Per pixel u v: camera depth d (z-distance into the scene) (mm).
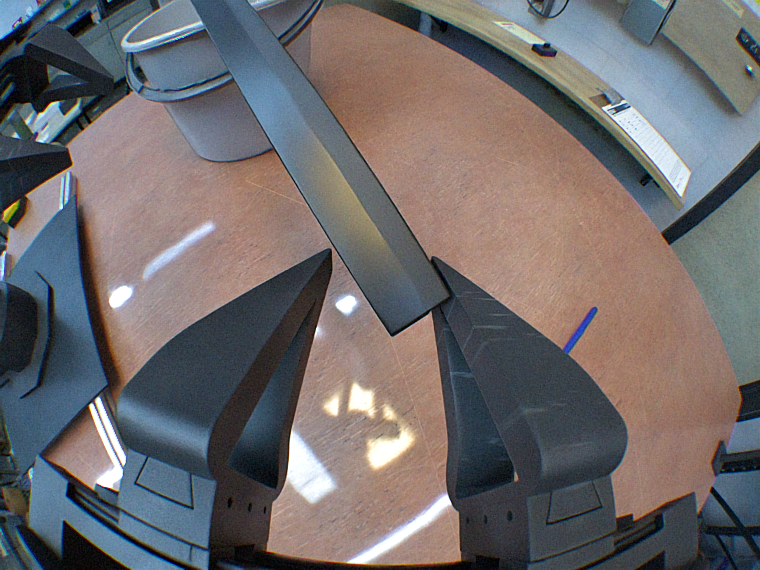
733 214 504
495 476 70
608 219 434
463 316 72
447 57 578
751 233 450
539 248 394
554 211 423
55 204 366
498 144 467
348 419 299
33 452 168
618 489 269
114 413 252
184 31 179
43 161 55
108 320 305
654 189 676
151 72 226
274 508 252
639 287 389
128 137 435
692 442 288
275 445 67
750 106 217
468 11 670
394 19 904
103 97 1857
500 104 518
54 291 271
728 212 522
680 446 287
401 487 274
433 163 434
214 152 382
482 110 501
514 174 443
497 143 467
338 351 325
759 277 457
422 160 434
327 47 563
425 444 294
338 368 318
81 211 364
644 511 248
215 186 394
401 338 335
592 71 618
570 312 362
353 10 682
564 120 826
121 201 376
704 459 271
